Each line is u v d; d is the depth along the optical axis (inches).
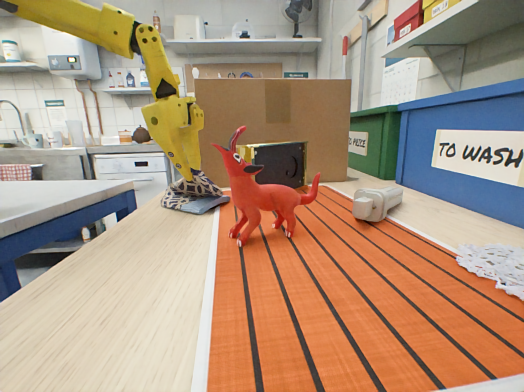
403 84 39.36
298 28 78.96
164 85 12.18
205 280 7.32
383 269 7.63
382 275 7.32
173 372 4.64
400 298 6.29
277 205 9.93
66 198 12.53
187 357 4.95
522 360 4.51
